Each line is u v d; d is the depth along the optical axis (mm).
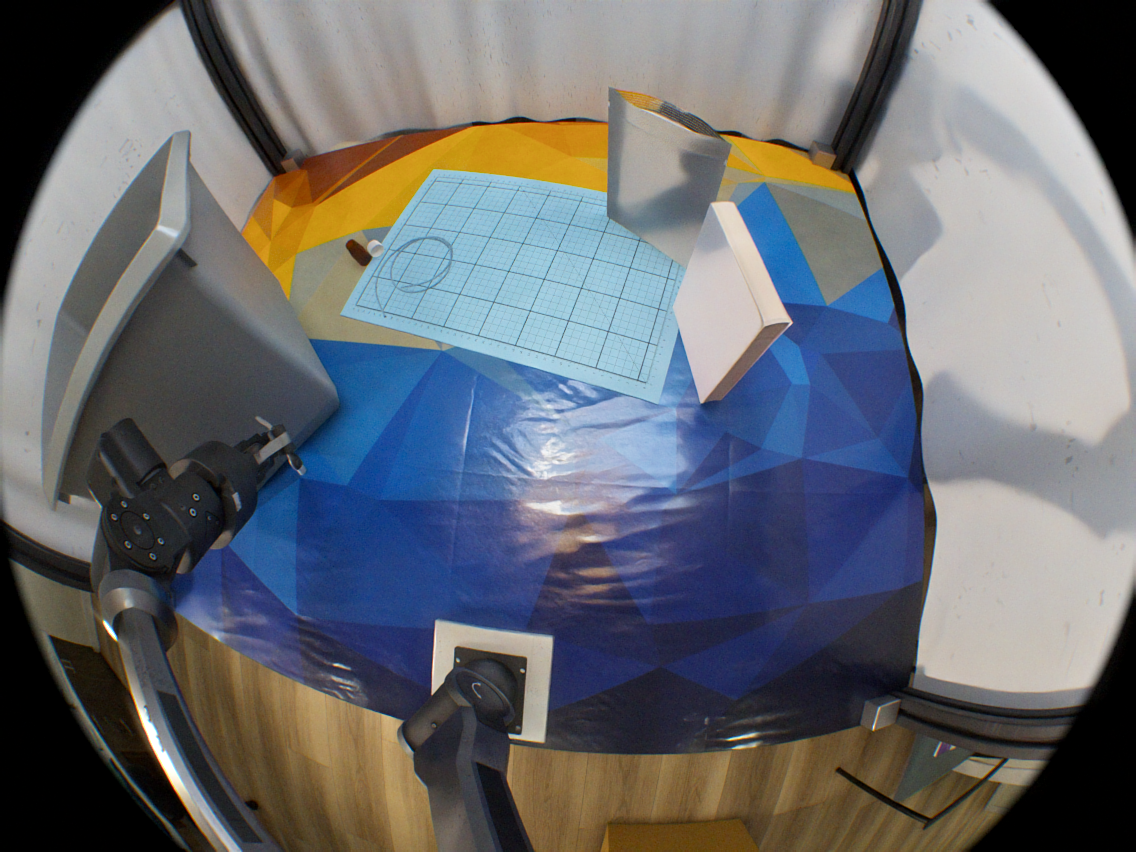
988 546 307
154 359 218
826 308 524
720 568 434
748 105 577
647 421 487
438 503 468
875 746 944
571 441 484
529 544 452
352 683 403
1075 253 133
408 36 461
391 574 445
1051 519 202
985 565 302
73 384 132
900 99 395
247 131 536
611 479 469
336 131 662
